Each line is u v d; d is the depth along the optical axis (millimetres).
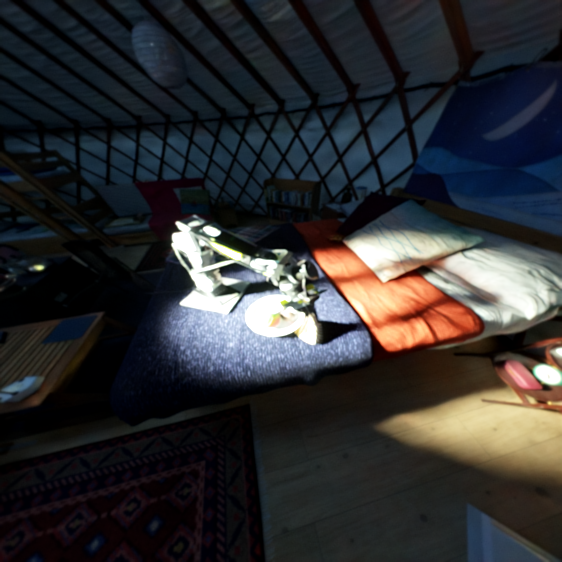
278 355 578
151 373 547
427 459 754
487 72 892
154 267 2016
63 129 2260
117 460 788
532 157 771
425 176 1244
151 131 2341
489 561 537
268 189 2344
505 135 832
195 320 702
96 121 2247
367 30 947
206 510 671
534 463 732
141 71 1544
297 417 886
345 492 693
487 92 860
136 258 2210
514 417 850
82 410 942
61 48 1389
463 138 985
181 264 1020
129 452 806
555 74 680
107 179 2759
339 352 591
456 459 750
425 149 1186
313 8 917
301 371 576
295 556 592
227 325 677
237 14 1034
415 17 816
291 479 726
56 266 1152
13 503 705
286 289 498
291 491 701
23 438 867
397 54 1026
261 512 665
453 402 907
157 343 628
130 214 2521
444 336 654
